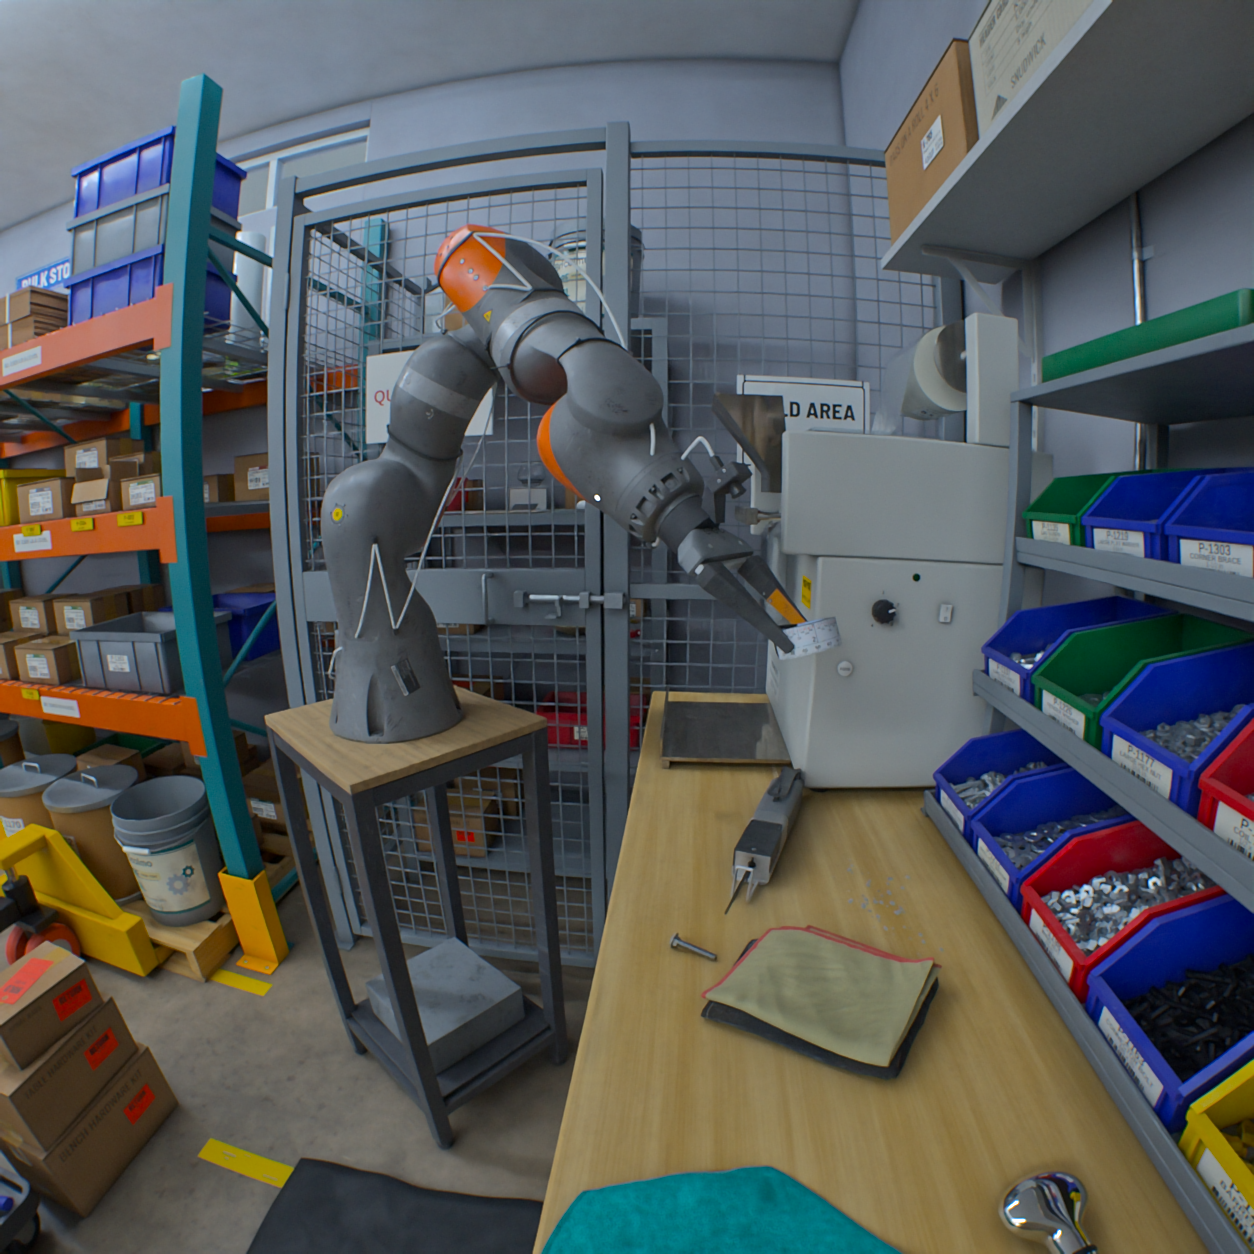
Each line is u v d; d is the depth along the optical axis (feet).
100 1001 2.768
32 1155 2.101
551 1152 3.306
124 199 3.627
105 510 4.163
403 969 2.892
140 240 3.714
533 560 7.431
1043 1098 0.947
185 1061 3.558
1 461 7.708
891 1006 1.208
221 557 7.853
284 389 4.155
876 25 4.189
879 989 1.279
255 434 7.393
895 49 3.888
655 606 5.511
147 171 3.554
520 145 3.588
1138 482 1.469
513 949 5.100
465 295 2.401
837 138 5.855
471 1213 2.777
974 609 2.199
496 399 7.028
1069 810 1.722
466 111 6.151
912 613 2.230
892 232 2.846
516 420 7.066
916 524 2.154
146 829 4.317
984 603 2.190
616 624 4.308
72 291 3.853
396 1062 3.491
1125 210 1.831
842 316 6.412
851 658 2.293
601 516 4.218
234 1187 2.685
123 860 4.756
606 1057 1.196
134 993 4.102
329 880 5.123
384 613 3.013
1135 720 1.266
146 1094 2.916
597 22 5.098
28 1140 2.118
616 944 1.594
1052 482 1.851
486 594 4.203
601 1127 1.008
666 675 7.542
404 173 3.771
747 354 6.639
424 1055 3.047
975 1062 1.080
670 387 6.770
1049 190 1.865
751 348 6.618
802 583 2.536
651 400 1.974
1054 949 1.223
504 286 2.299
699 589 4.230
